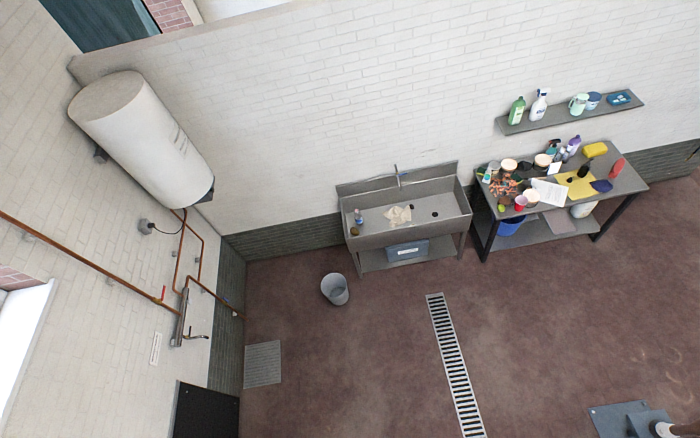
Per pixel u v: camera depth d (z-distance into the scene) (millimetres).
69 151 1855
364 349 3246
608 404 2702
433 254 3531
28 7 1781
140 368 2048
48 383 1500
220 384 2906
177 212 2782
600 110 2506
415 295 3446
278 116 2393
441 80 2319
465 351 3087
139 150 1948
